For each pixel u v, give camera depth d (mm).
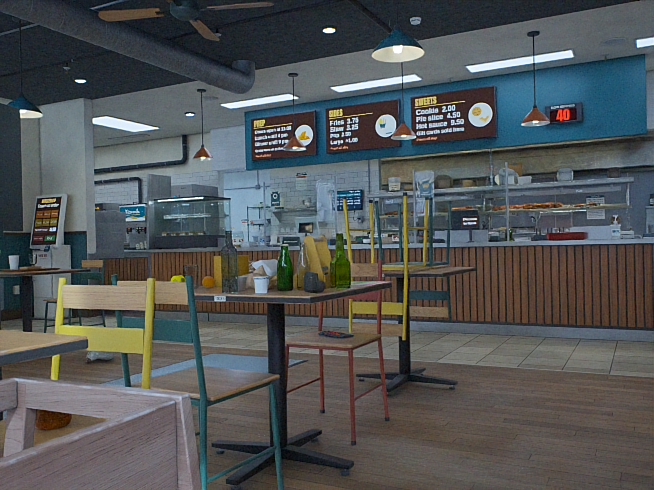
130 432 749
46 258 8206
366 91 8355
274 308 2562
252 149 9302
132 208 11084
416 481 2366
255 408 3482
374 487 2317
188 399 839
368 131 8418
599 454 2615
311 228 7099
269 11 5420
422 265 3795
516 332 5922
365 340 2950
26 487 617
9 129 2232
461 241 6379
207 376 2200
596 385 3840
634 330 5452
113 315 8535
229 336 6290
